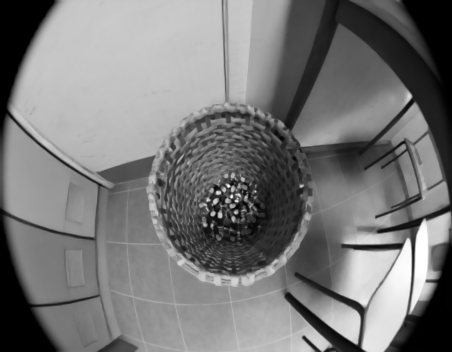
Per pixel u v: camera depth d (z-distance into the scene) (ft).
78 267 0.960
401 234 1.514
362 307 0.427
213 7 0.503
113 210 2.131
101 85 0.677
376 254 1.566
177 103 1.156
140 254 1.865
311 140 2.128
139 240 1.954
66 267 0.712
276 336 1.328
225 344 1.317
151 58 0.706
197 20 0.565
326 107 1.400
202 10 0.510
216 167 2.065
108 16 0.283
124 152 1.544
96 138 1.129
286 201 1.326
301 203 0.995
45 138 0.573
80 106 0.691
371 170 2.329
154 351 1.121
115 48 0.504
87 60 0.428
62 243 0.779
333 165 2.395
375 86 0.901
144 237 1.978
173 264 1.840
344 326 1.111
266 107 1.385
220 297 1.661
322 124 1.730
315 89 1.154
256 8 0.519
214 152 1.792
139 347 1.093
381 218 1.849
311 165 2.401
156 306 1.540
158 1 0.373
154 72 0.815
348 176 2.294
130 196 2.242
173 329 1.394
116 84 0.750
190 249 0.999
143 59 0.686
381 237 1.681
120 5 0.271
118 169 1.850
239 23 0.591
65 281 0.578
